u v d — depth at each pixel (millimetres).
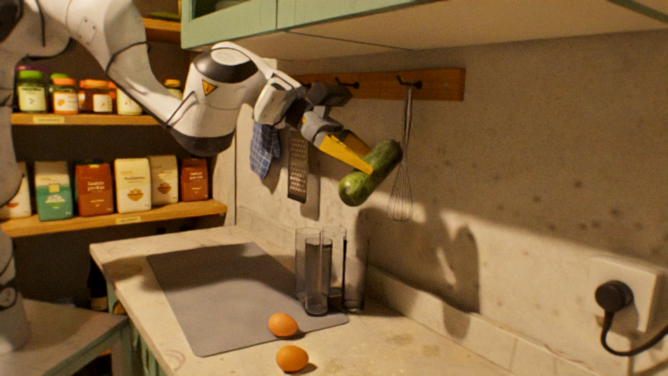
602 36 658
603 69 661
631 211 647
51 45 837
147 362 1059
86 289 1810
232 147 1661
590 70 675
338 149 731
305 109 783
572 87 698
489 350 824
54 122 1313
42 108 1325
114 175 1543
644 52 617
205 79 711
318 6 650
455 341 885
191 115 749
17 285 938
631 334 660
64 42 862
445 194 915
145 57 812
